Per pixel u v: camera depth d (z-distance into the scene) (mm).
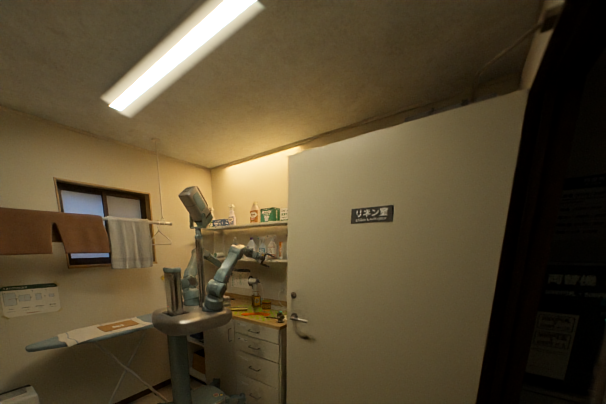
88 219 1710
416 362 1211
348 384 1456
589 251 1222
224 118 1704
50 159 1738
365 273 1297
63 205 1913
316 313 1515
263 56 1154
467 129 970
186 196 1627
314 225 1434
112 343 2188
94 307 2049
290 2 901
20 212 1449
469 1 903
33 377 1797
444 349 1131
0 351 1651
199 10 898
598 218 1186
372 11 938
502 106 903
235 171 2564
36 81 1311
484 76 1304
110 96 1400
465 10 937
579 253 1242
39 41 1059
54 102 1500
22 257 1683
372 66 1225
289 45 1092
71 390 1988
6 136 1566
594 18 587
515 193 946
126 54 1135
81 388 2041
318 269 1461
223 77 1294
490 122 928
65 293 1888
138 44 1080
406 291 1190
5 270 1627
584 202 1205
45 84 1336
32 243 1502
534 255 940
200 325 1610
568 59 717
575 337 1065
